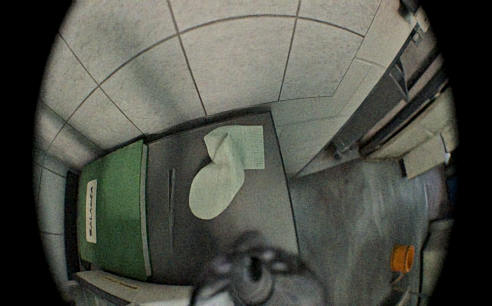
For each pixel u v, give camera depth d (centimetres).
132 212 18.9
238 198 22.2
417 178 109.4
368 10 9.6
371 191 109.3
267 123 25.8
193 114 24.8
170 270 18.8
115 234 17.5
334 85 24.8
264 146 24.6
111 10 5.7
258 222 21.2
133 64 12.4
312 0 10.7
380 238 94.7
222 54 16.3
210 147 23.1
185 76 17.5
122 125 19.8
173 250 19.8
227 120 26.0
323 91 26.2
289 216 21.4
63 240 12.1
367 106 63.4
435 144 50.7
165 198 22.1
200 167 23.6
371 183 111.6
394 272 79.3
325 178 114.2
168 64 14.9
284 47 16.8
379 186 110.2
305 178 114.5
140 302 9.9
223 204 21.7
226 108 25.8
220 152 21.4
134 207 19.1
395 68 44.1
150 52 12.4
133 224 18.3
